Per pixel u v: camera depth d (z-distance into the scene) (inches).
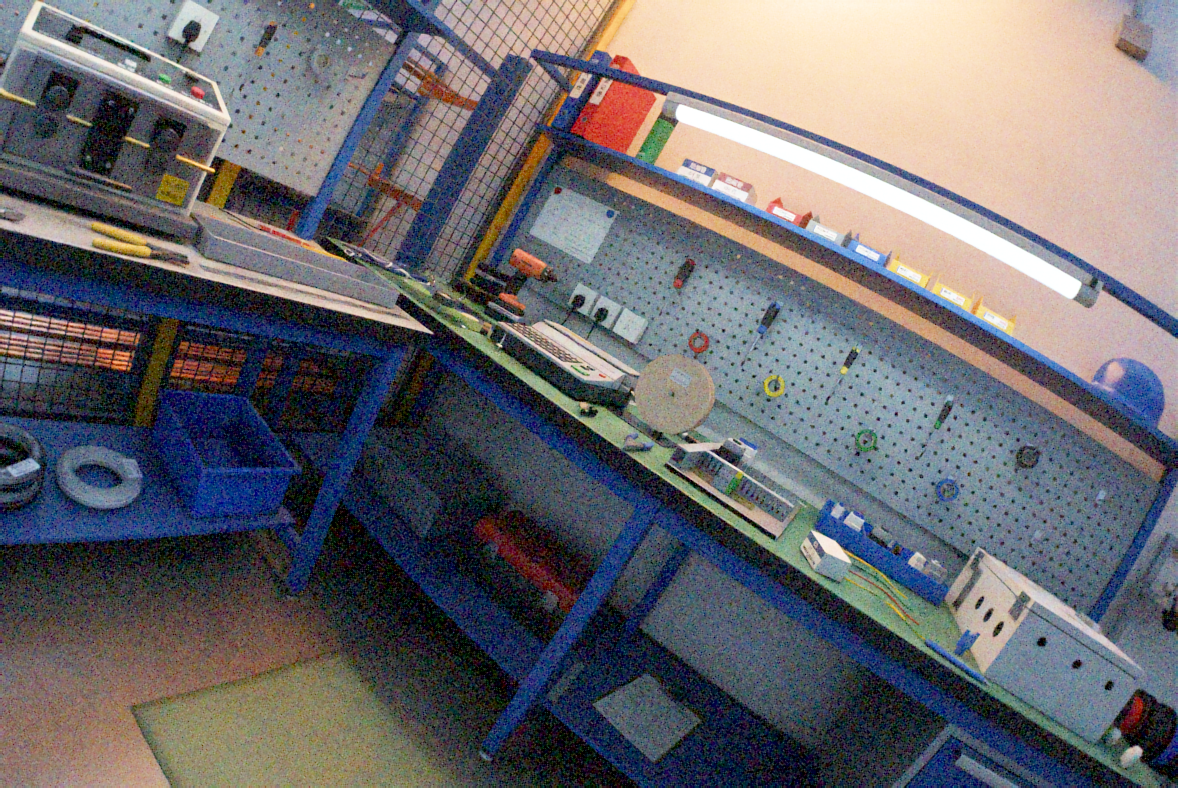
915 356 56.81
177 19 32.78
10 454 31.41
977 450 52.66
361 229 101.78
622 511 72.27
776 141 51.44
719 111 54.26
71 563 35.10
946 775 28.55
